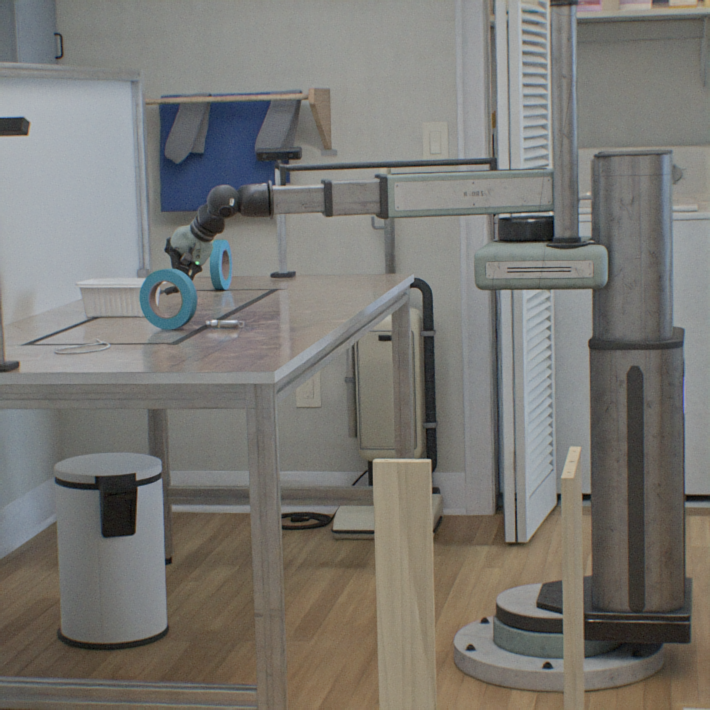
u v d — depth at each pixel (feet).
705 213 18.018
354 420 17.913
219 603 15.295
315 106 17.230
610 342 12.608
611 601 12.880
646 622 12.791
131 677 13.367
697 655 13.477
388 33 17.772
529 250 12.397
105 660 13.801
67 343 11.880
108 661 13.774
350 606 15.081
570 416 18.573
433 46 17.714
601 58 20.557
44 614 15.123
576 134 12.325
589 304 18.367
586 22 20.450
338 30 17.854
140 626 14.142
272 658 10.625
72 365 10.834
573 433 18.594
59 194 14.209
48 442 18.589
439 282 18.047
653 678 12.976
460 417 18.212
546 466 18.128
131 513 13.896
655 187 12.480
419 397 17.671
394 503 9.171
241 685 10.800
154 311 12.474
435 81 17.760
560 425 18.605
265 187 12.714
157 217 18.461
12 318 13.176
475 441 18.168
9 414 17.497
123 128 15.892
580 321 18.409
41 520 18.239
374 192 12.766
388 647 9.289
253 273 18.370
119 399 10.559
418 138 17.872
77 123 14.651
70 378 10.553
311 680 13.168
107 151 15.434
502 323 16.612
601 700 12.537
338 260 18.195
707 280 18.123
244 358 10.908
